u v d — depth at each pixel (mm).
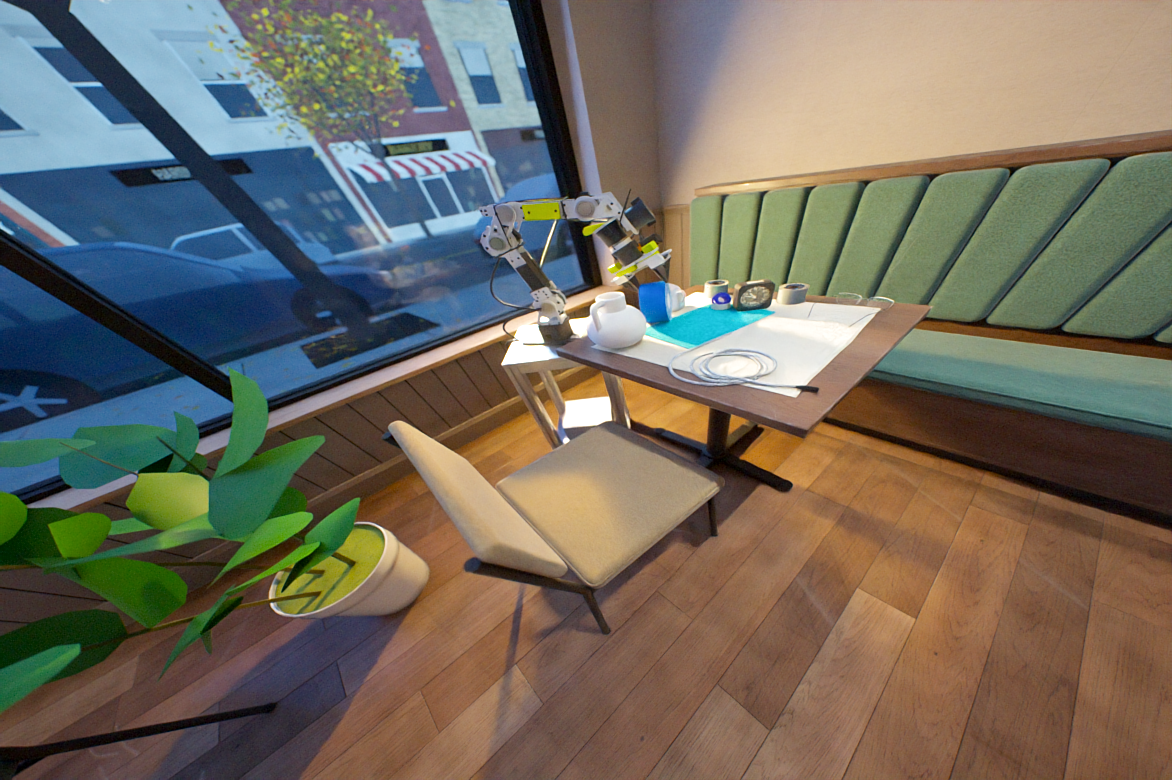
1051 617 787
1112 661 713
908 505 1067
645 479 808
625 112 1352
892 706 708
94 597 1056
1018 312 1014
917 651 774
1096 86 793
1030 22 791
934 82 934
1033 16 784
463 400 1559
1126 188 759
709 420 1146
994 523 982
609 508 755
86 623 530
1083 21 752
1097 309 911
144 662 1026
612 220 761
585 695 800
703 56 1211
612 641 883
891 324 746
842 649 797
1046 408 839
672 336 855
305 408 1174
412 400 1399
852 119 1083
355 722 824
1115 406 775
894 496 1100
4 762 549
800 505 1125
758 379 648
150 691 955
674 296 960
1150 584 810
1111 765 605
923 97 964
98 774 817
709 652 832
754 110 1225
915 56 925
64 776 824
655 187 1640
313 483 1313
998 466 1093
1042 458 963
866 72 999
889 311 798
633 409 1713
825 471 1223
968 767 627
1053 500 1011
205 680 957
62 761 850
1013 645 757
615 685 807
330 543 687
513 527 482
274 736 826
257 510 404
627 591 982
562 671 846
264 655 989
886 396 1134
